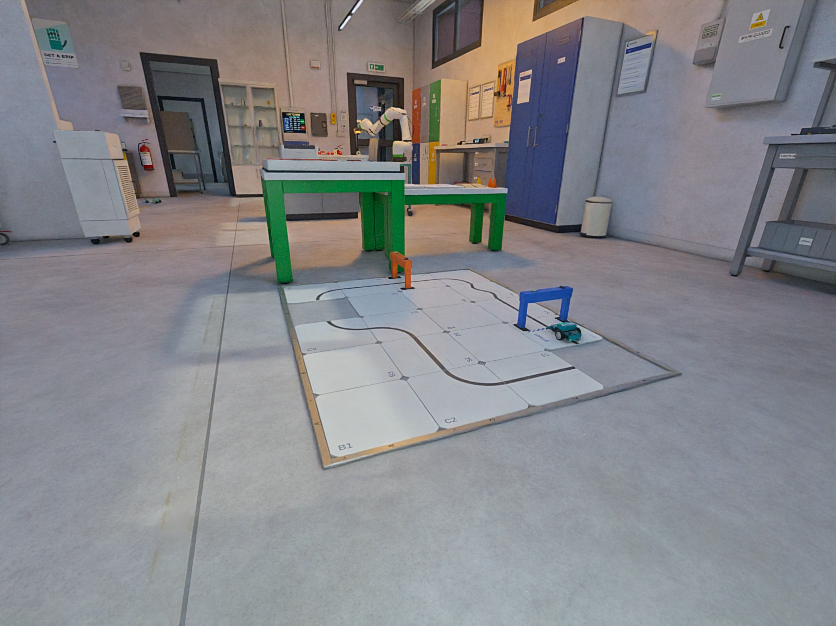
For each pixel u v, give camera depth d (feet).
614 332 5.740
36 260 9.061
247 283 7.675
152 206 19.010
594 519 2.722
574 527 2.660
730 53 9.100
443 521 2.687
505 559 2.438
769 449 3.424
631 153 12.259
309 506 2.785
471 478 3.055
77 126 20.884
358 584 2.280
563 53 12.222
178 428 3.558
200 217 15.852
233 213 17.133
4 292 6.948
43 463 3.129
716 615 2.154
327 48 23.967
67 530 2.576
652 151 11.618
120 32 20.271
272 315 6.141
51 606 2.142
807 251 7.705
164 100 33.740
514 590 2.262
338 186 7.406
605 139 13.072
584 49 11.730
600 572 2.370
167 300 6.700
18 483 2.936
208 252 10.098
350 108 25.574
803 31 8.118
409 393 4.117
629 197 12.524
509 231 13.896
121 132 21.652
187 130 24.509
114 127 21.468
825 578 2.358
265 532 2.586
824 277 8.406
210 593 2.219
